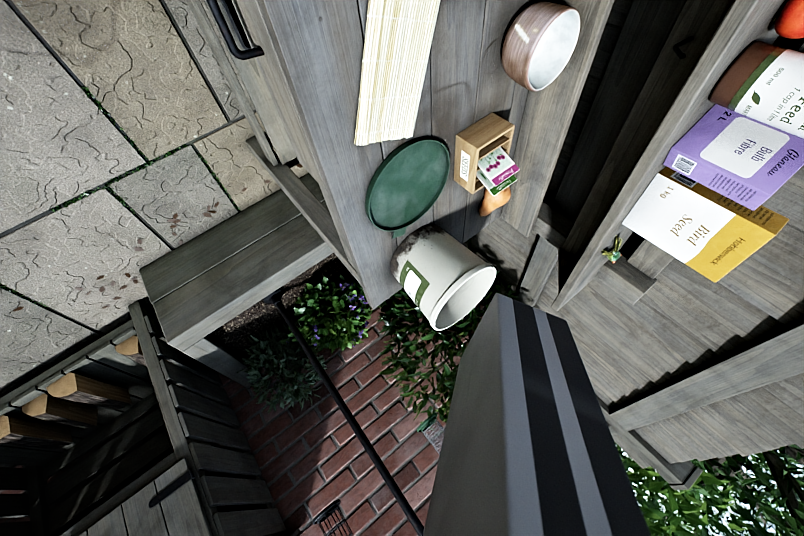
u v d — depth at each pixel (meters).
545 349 0.053
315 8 0.400
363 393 1.674
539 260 1.239
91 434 1.646
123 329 1.429
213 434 1.324
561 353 0.054
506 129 0.699
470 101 0.669
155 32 0.986
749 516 2.622
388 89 0.525
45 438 1.371
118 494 1.100
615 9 0.657
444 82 0.596
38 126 0.961
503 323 0.057
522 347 0.052
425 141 0.655
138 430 1.634
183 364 1.468
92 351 1.384
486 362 0.054
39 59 0.883
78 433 1.593
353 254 0.753
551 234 0.988
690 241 0.582
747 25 0.368
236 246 1.418
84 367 1.389
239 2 0.432
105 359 1.426
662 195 0.582
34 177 1.024
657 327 1.006
